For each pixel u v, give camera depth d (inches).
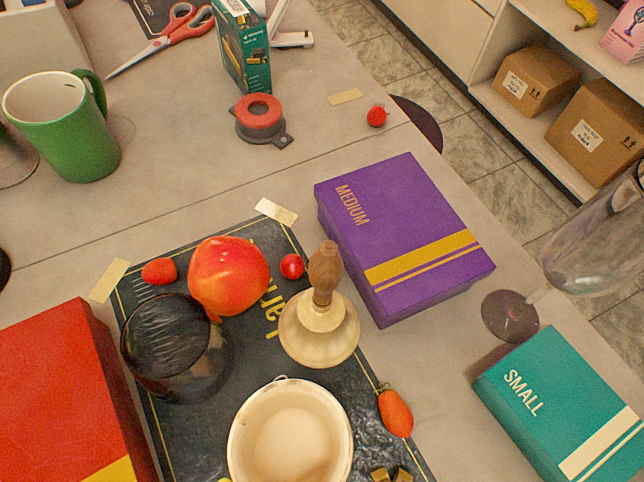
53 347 12.61
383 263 14.70
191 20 24.47
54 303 15.92
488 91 71.47
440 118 73.25
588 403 12.95
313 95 22.33
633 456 12.26
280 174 19.51
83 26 24.47
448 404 14.59
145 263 16.89
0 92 19.43
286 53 24.01
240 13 19.12
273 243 17.59
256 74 20.64
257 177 19.38
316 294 12.53
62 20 18.30
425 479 13.40
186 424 13.94
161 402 14.26
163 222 17.93
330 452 13.16
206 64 23.25
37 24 17.98
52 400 11.87
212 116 21.25
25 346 12.60
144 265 16.85
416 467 13.56
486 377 13.27
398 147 20.66
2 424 11.53
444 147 69.79
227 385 14.61
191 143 20.27
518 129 67.10
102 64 22.89
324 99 22.20
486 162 68.43
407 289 14.22
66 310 13.20
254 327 15.71
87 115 16.51
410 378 14.99
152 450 13.54
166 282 15.89
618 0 56.99
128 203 18.36
